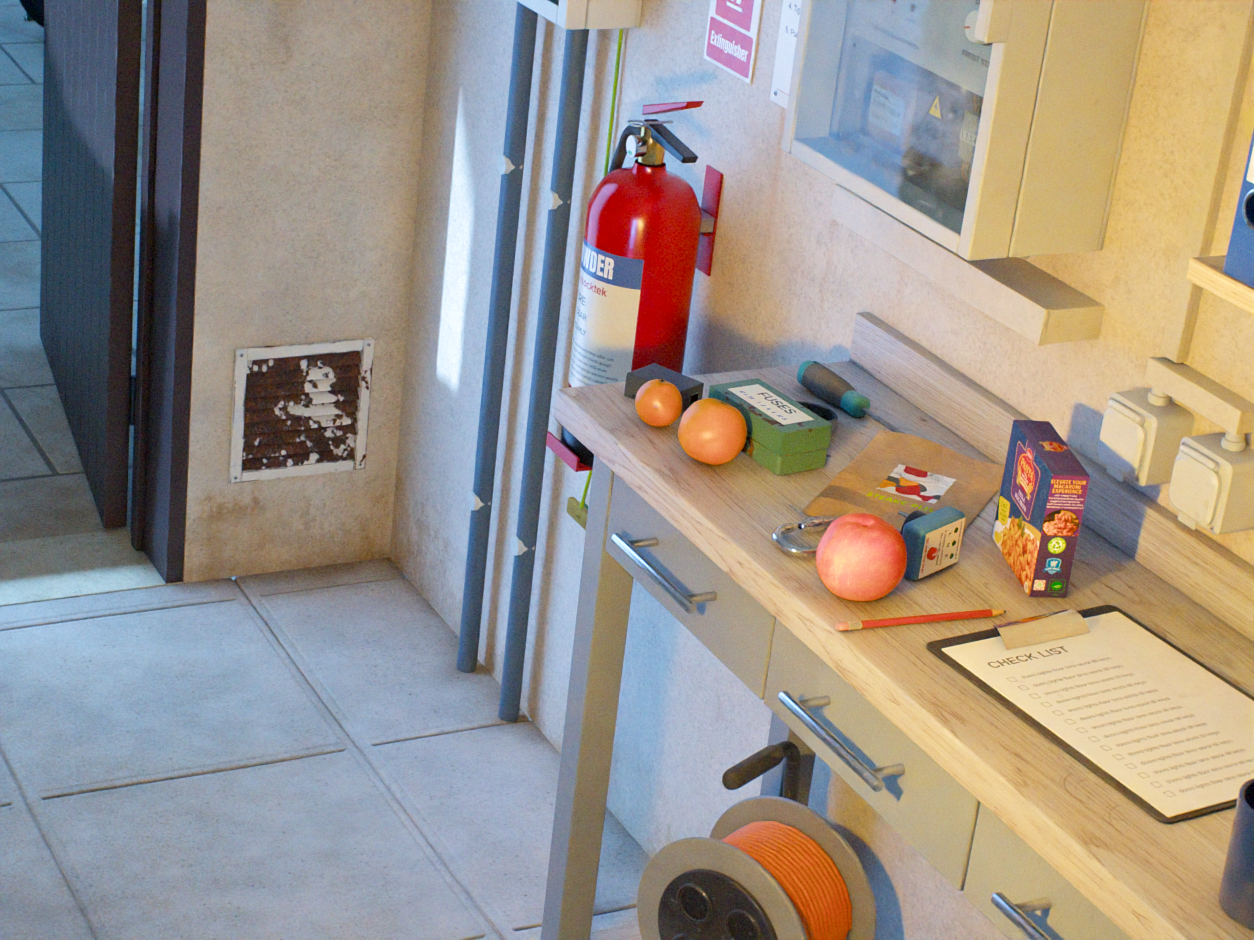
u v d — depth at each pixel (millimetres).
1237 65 2242
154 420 4050
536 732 3765
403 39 3883
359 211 3969
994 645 2222
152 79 3855
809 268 2958
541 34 3545
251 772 3576
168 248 3894
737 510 2444
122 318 4082
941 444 2656
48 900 3235
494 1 3675
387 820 3496
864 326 2826
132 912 3230
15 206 5747
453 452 3971
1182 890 1886
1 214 5681
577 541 3595
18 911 3206
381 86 3898
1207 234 2308
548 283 3506
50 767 3532
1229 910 1855
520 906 3334
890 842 2916
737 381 2629
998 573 2372
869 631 2231
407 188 3992
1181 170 2347
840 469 2565
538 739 3746
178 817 3448
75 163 4389
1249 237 1989
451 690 3857
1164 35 2351
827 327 2934
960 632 2248
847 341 2898
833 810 3025
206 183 3828
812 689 2343
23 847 3341
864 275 2852
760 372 2796
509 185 3596
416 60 3908
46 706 3686
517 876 3400
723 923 2728
